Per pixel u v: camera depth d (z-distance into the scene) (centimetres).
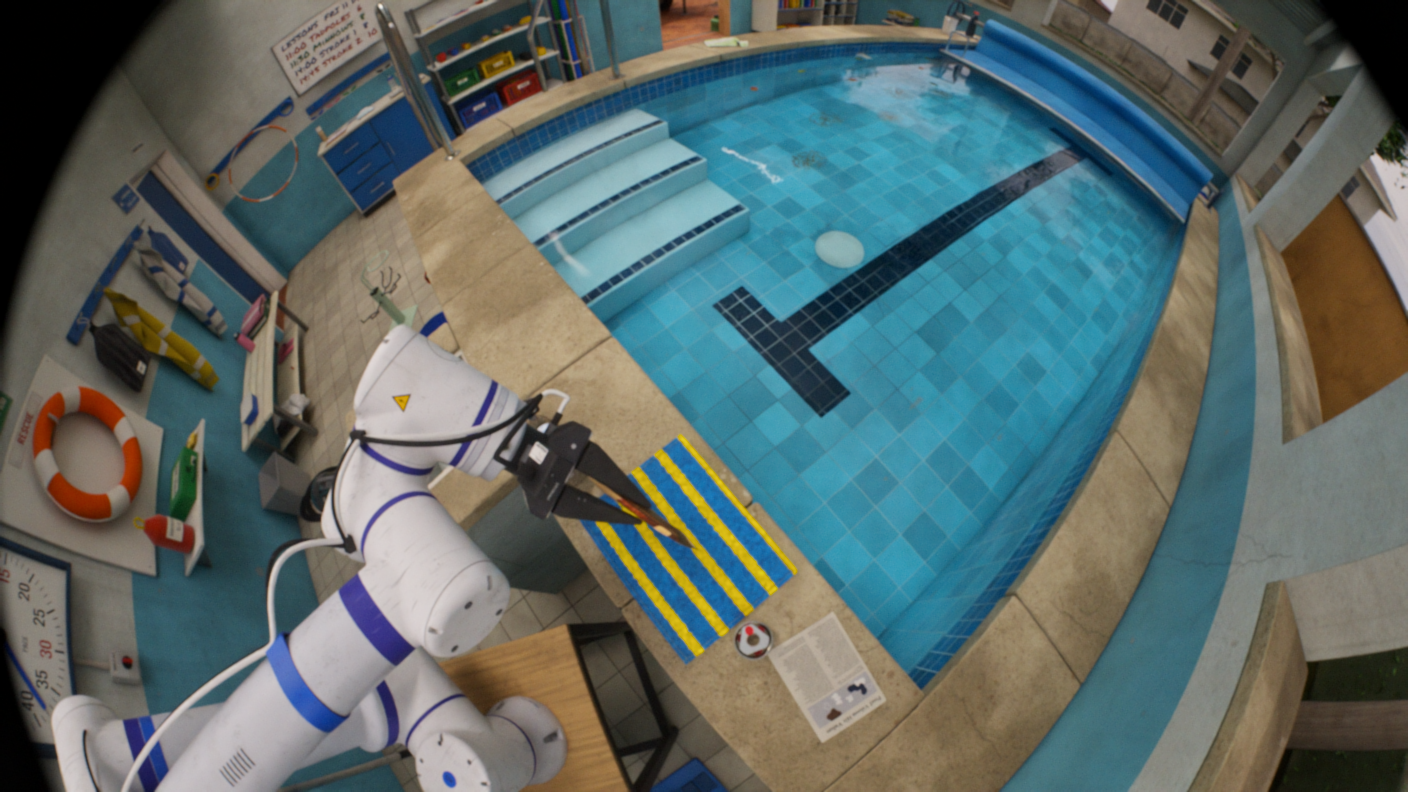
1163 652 45.8
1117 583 65.3
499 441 36.2
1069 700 58.8
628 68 132.2
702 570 66.7
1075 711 56.1
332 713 20.0
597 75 130.8
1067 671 60.6
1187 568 52.9
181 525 60.6
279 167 143.7
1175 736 31.4
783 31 155.0
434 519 31.0
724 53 137.9
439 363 31.7
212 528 86.5
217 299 115.6
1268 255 62.9
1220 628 35.8
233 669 14.6
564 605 146.1
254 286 187.0
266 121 100.2
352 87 144.9
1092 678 58.9
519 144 125.8
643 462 72.5
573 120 132.0
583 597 147.2
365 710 41.8
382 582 25.8
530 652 78.9
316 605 137.7
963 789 55.1
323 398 175.8
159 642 39.0
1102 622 63.0
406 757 115.6
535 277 86.5
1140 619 57.7
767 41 145.7
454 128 256.0
